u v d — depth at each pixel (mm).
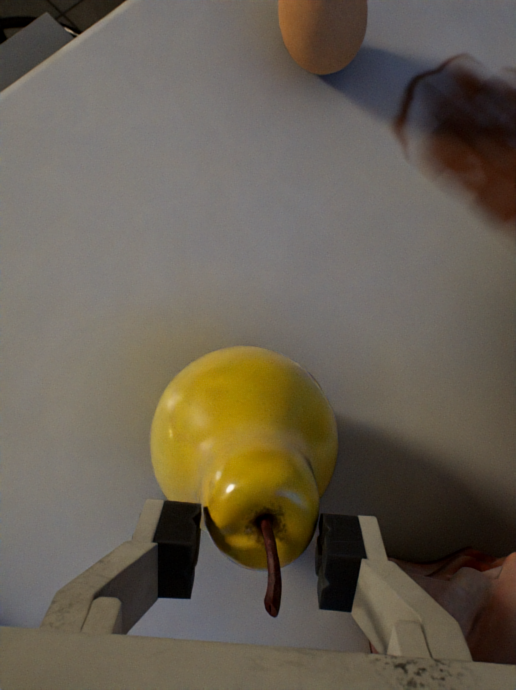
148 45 276
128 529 221
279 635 214
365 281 251
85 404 232
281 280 249
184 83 272
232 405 165
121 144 262
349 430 234
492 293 252
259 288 248
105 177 258
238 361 182
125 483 225
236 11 284
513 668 92
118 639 90
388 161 266
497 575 167
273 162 264
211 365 182
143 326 241
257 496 132
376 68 279
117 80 271
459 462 233
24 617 211
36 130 262
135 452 228
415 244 256
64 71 271
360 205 260
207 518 137
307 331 244
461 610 154
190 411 171
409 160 267
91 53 274
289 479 135
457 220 260
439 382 241
